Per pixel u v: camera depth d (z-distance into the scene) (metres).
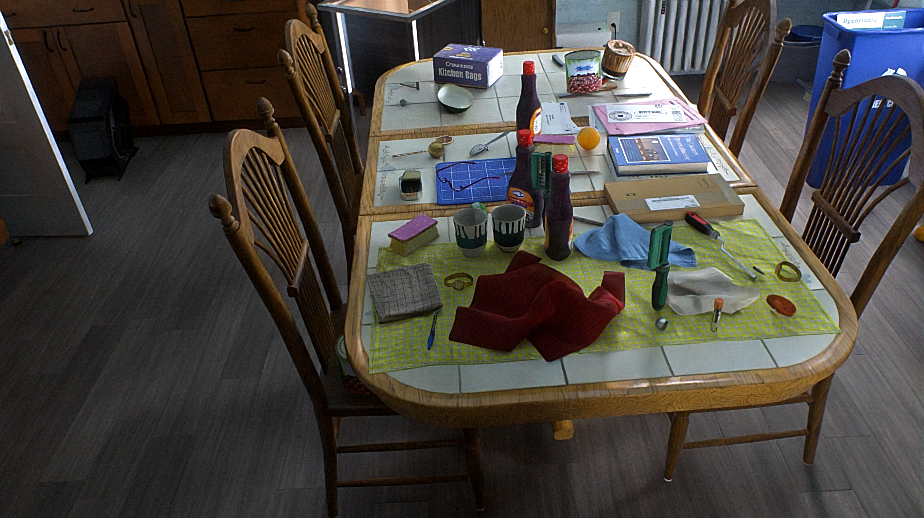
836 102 1.768
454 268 1.614
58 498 2.060
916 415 2.147
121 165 3.745
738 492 1.960
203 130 4.145
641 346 1.370
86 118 3.628
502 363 1.353
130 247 3.169
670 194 1.778
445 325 1.452
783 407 2.203
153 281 2.942
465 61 2.459
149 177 3.726
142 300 2.837
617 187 1.821
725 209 1.725
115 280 2.963
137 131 4.140
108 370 2.506
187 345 2.596
